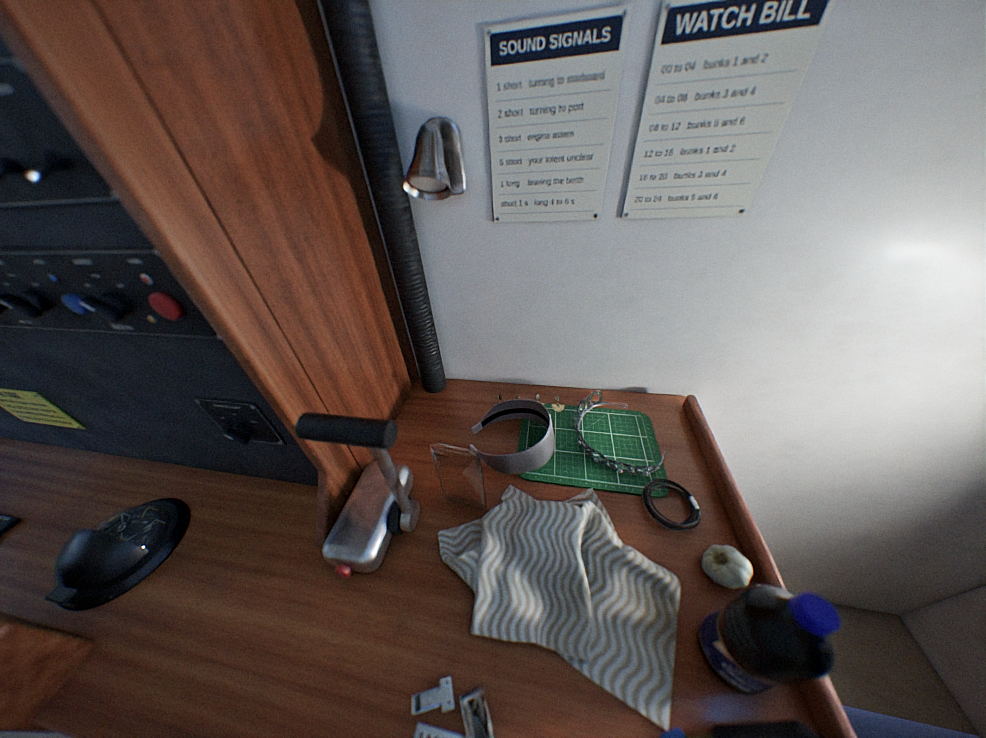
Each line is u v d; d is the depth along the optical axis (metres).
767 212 0.414
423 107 0.413
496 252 0.517
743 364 0.561
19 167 0.240
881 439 0.607
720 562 0.369
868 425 0.592
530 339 0.613
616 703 0.309
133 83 0.213
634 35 0.338
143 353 0.373
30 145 0.228
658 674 0.321
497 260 0.525
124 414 0.488
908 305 0.452
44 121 0.214
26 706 0.326
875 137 0.353
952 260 0.410
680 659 0.330
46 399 0.505
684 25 0.325
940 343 0.477
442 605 0.382
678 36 0.331
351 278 0.462
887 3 0.296
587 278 0.516
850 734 0.264
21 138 0.225
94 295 0.319
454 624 0.367
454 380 0.711
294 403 0.369
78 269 0.299
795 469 0.700
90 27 0.192
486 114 0.405
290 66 0.336
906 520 0.737
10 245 0.300
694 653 0.333
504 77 0.377
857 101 0.338
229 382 0.378
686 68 0.344
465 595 0.388
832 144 0.363
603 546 0.386
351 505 0.439
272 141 0.321
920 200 0.379
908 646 0.969
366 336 0.510
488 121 0.409
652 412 0.595
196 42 0.249
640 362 0.599
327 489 0.440
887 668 0.936
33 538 0.488
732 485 0.440
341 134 0.422
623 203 0.439
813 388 0.565
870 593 0.975
